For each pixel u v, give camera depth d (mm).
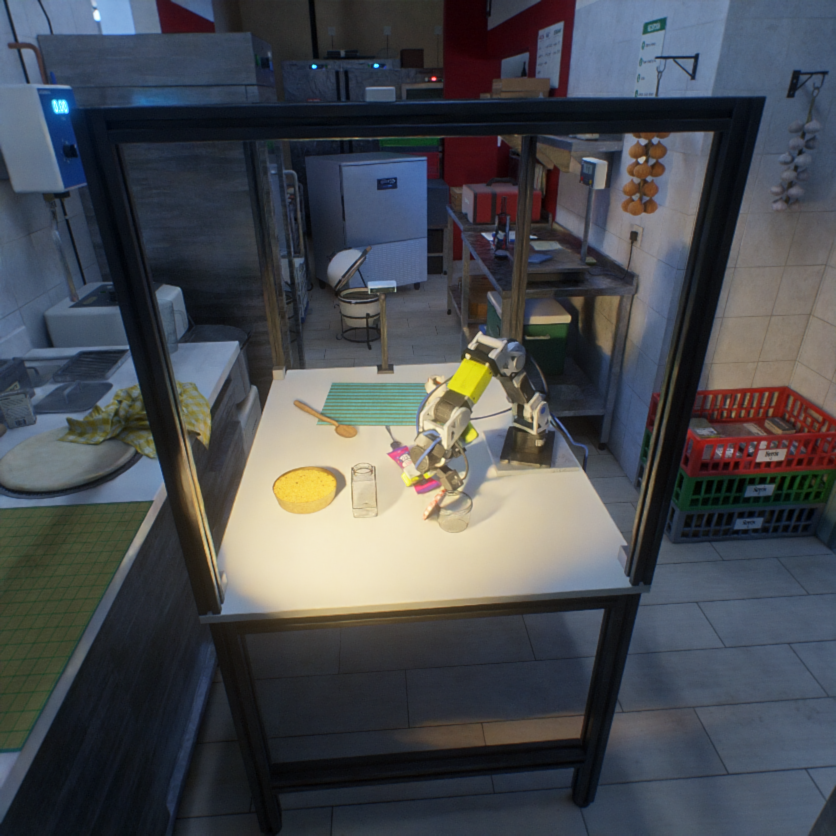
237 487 2043
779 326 2427
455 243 6526
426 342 4413
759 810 1504
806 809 1505
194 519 987
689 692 1803
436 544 1256
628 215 2695
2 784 722
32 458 1366
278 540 1275
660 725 1710
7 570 1047
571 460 1511
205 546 1020
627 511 2590
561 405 2965
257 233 1812
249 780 1352
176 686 1486
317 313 5047
